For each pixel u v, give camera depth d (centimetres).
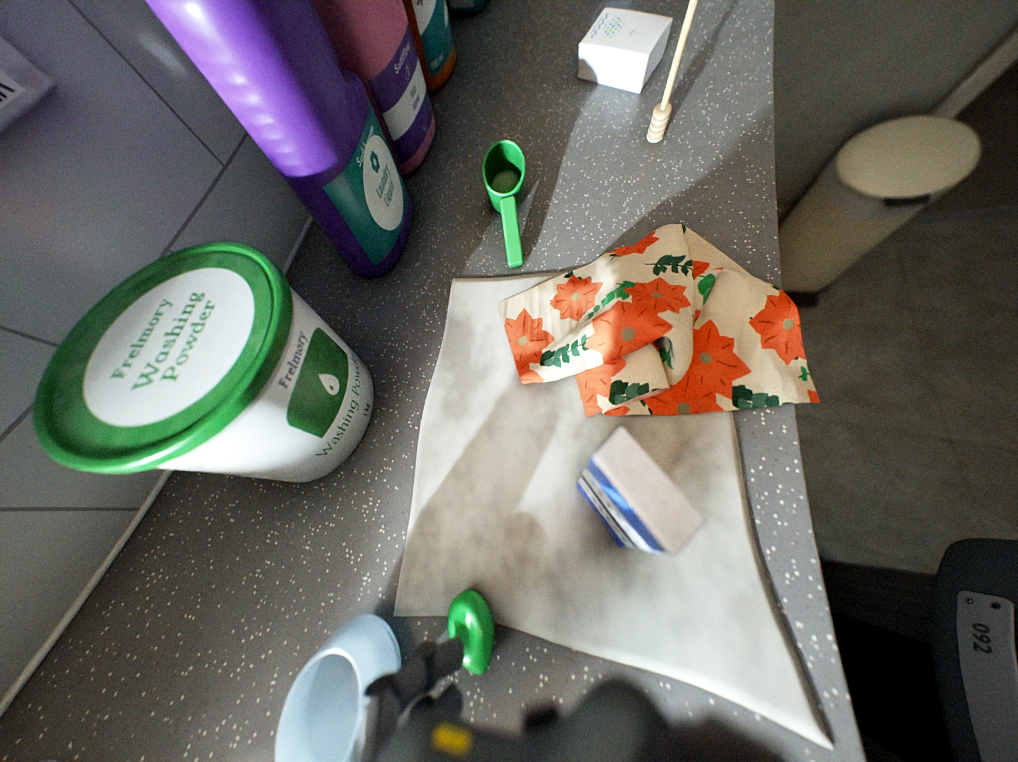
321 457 27.9
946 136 92.5
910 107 100.8
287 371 21.8
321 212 31.1
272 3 22.8
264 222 38.9
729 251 32.0
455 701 16.9
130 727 26.3
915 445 103.1
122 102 28.8
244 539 29.8
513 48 50.9
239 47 22.2
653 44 39.7
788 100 101.7
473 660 21.6
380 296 37.8
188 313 22.3
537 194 39.4
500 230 38.3
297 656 25.7
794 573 22.5
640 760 7.2
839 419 107.9
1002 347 109.5
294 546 28.8
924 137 93.3
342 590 26.8
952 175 90.5
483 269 36.6
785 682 20.8
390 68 36.6
